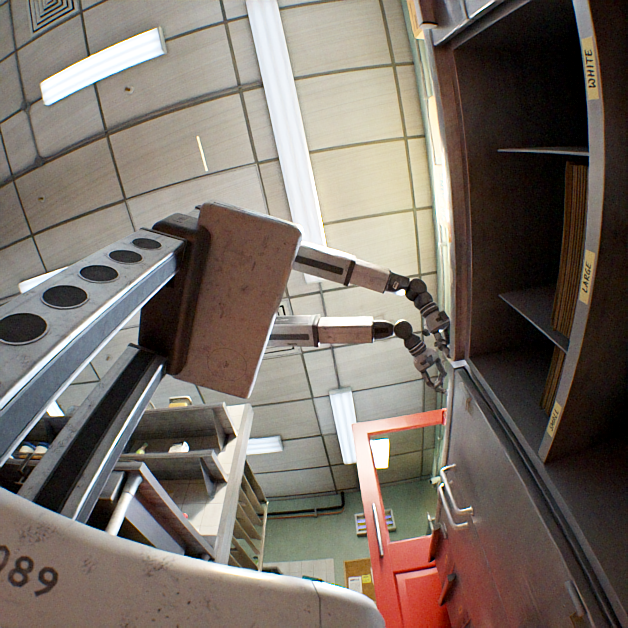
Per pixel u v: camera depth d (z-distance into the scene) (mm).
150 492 1107
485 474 679
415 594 1290
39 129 2273
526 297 607
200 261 817
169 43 2060
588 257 329
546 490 470
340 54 2147
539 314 543
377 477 2031
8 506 145
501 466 589
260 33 2009
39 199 2510
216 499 1720
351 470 4131
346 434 3716
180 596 147
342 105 2327
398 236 2796
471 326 763
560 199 623
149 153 2454
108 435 604
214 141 2437
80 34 1937
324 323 1122
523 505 492
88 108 2243
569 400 411
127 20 1934
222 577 168
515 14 312
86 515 483
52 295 394
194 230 785
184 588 153
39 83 2084
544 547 407
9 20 1747
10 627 88
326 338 1121
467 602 814
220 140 2436
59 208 2614
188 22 1992
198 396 3555
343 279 1038
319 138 2443
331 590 187
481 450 697
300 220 2664
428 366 1057
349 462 3947
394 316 3133
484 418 672
